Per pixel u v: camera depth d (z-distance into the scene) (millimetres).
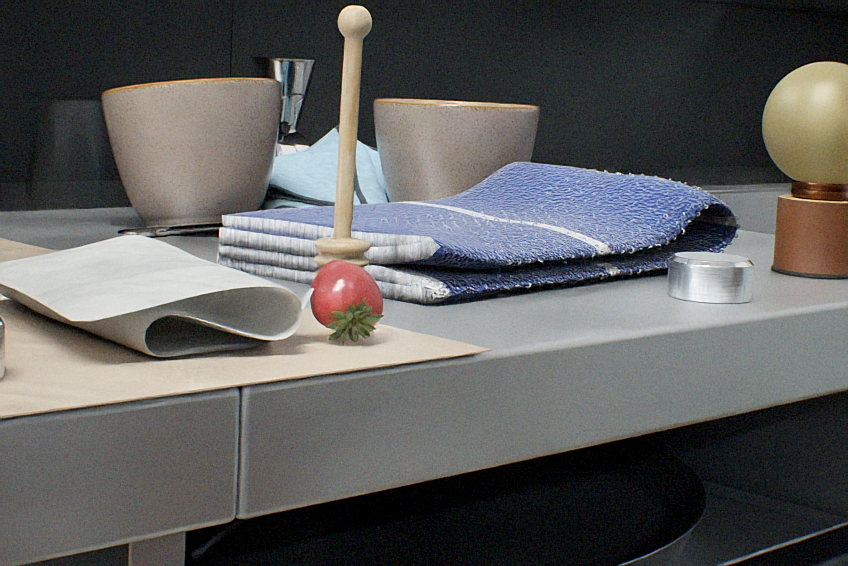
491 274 640
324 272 508
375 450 484
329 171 892
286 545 717
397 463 491
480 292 621
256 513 454
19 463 396
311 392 463
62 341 487
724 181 1370
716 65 1562
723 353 610
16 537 398
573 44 1407
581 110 1425
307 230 645
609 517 788
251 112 776
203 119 763
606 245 694
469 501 805
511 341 536
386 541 731
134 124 769
